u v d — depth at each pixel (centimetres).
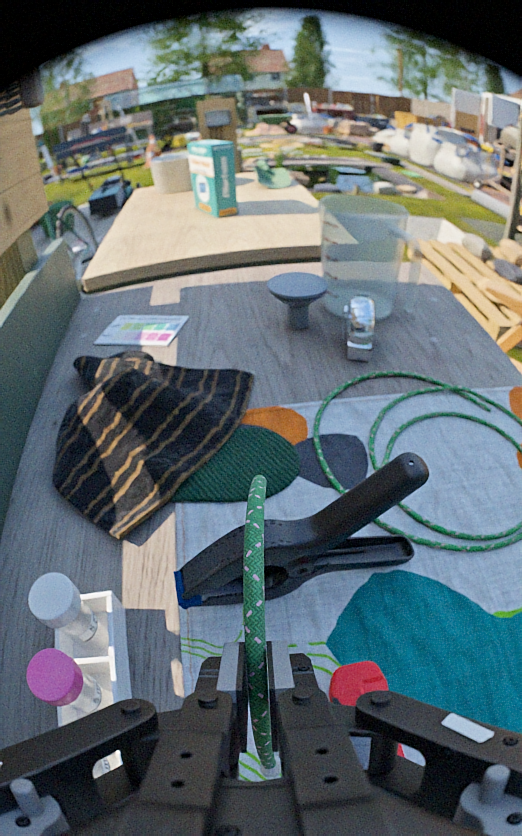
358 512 25.7
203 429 40.1
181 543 34.8
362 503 25.6
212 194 81.0
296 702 9.9
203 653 29.3
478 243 237.5
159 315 57.2
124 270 70.4
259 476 20.2
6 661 28.5
